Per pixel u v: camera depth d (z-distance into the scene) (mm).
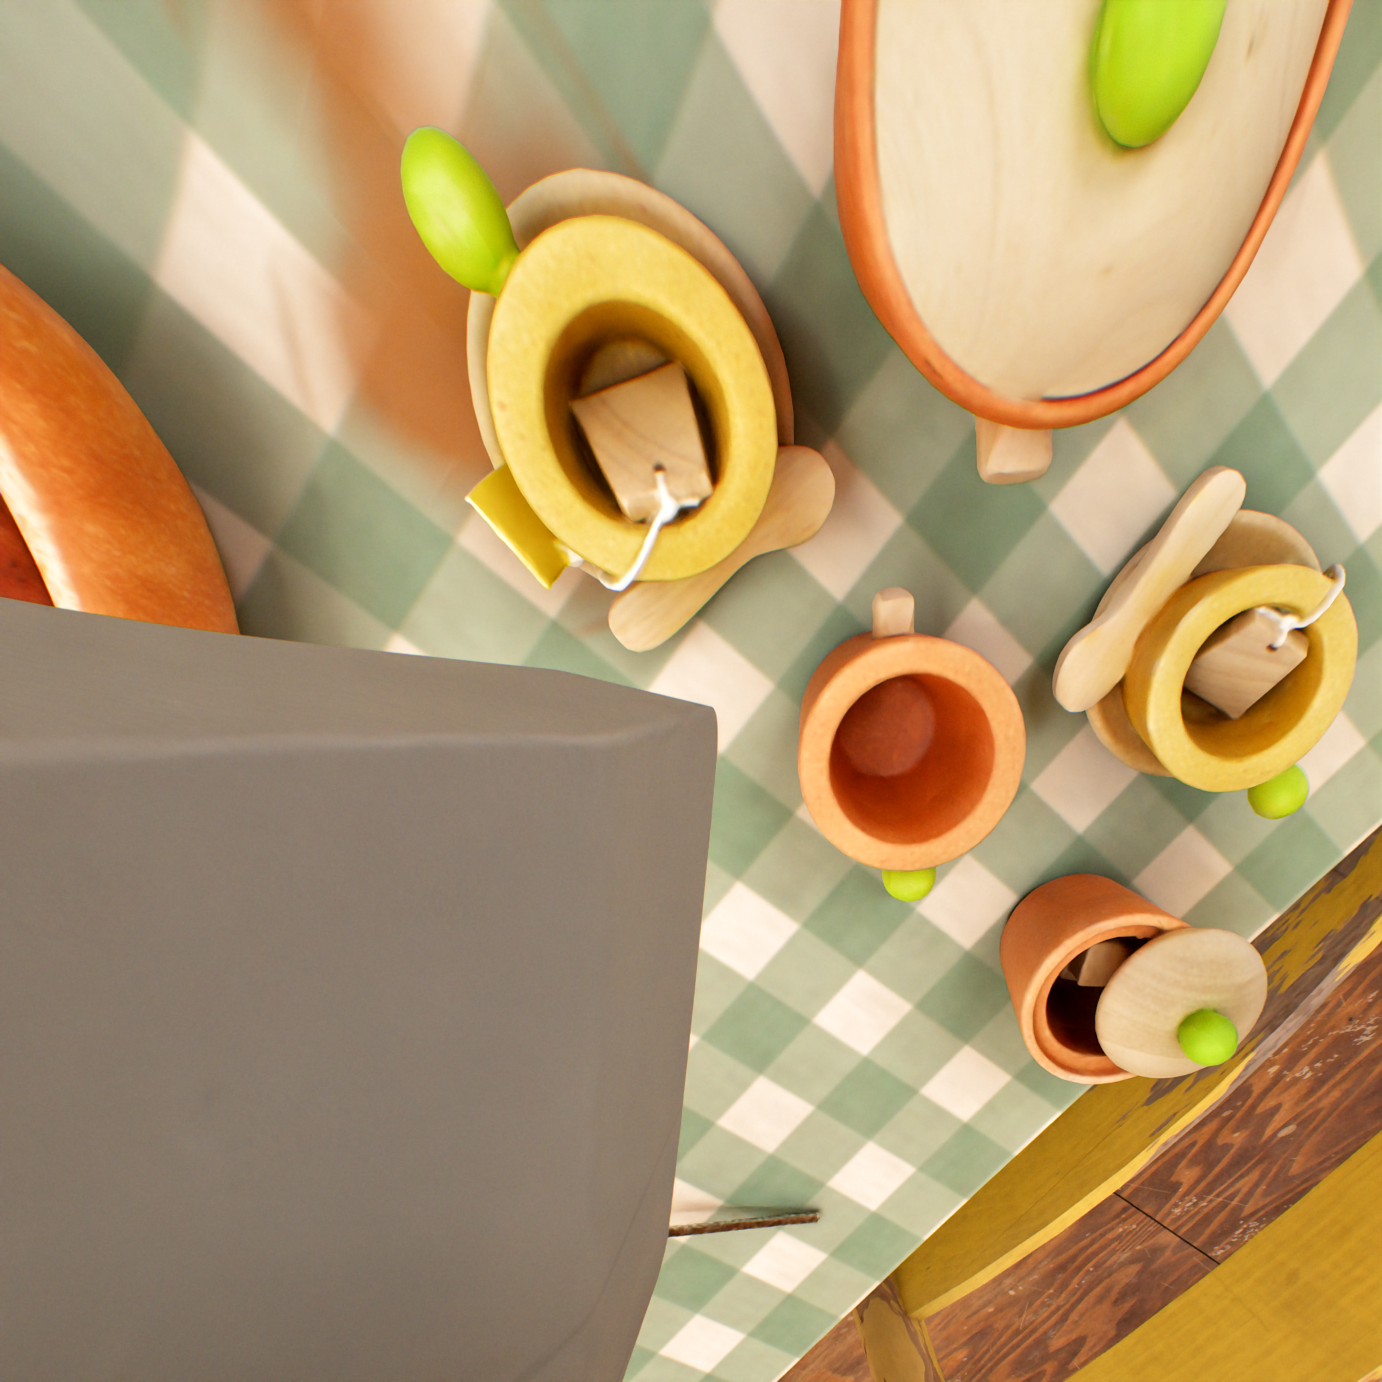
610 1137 69
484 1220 59
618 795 53
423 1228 54
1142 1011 281
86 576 197
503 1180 58
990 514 258
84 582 197
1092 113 157
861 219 171
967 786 260
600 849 53
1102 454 257
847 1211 376
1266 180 177
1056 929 285
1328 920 401
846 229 201
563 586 248
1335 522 278
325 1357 52
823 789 245
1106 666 267
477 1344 64
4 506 196
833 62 215
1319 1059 1419
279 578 237
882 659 232
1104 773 302
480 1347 64
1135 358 183
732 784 281
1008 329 174
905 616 239
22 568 198
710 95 214
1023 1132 373
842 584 260
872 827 258
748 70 214
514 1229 62
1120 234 165
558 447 206
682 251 193
